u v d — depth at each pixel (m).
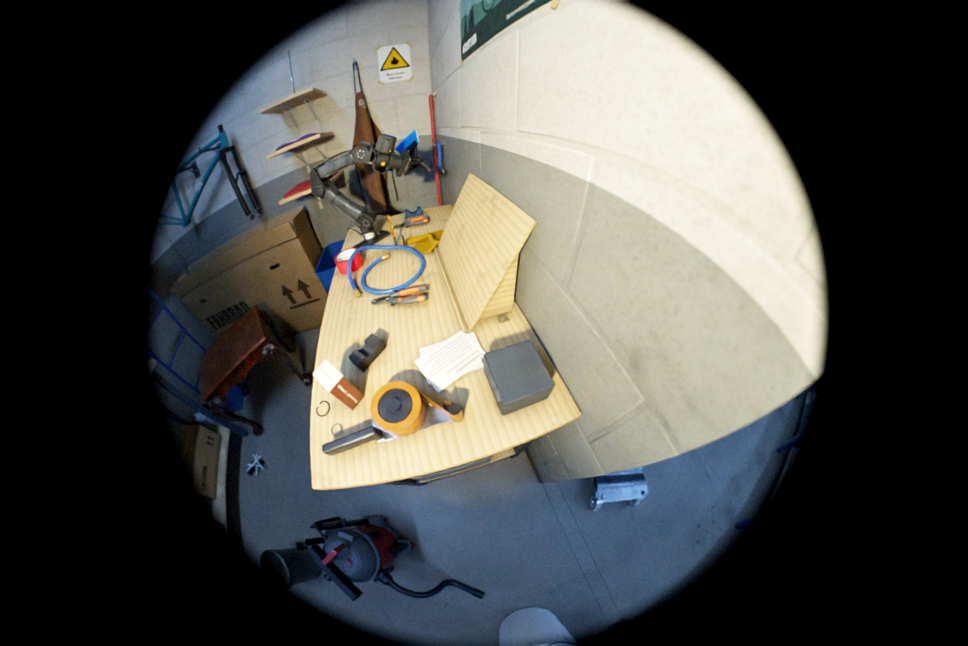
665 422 0.231
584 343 0.395
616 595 0.438
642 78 0.121
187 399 0.513
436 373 0.504
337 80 0.729
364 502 0.825
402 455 0.382
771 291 0.091
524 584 0.567
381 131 1.093
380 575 0.420
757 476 0.607
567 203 0.333
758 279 0.102
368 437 0.365
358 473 0.345
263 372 1.289
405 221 1.043
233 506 0.547
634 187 0.205
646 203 0.198
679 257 0.180
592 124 0.218
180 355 0.732
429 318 0.629
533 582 0.571
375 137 1.100
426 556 0.667
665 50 0.078
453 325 0.612
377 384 0.488
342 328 0.603
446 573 0.611
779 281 0.082
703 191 0.130
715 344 0.155
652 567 0.498
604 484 0.808
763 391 0.101
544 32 0.181
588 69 0.170
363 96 0.877
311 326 1.582
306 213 1.254
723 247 0.129
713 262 0.143
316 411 0.424
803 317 0.063
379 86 0.867
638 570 0.511
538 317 0.561
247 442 0.890
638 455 0.283
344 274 0.788
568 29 0.147
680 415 0.204
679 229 0.170
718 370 0.153
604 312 0.324
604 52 0.135
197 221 0.761
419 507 0.844
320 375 0.383
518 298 0.659
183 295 0.814
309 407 1.158
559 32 0.161
